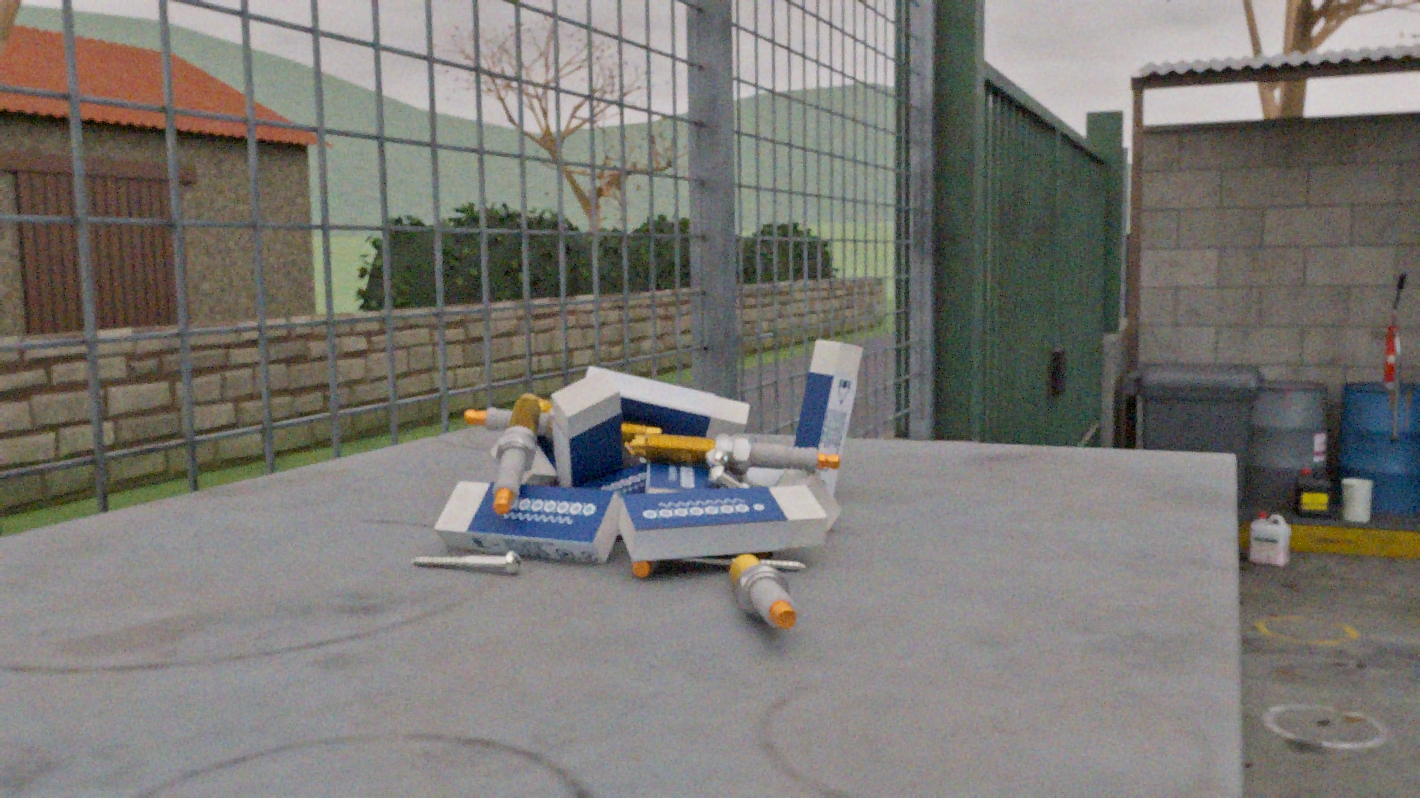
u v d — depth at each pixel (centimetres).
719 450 43.9
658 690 29.6
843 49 179.1
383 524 49.1
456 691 29.8
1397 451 575.4
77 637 34.7
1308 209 618.7
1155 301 651.1
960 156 226.8
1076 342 450.8
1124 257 650.8
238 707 29.0
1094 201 495.2
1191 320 645.4
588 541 41.4
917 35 223.4
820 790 23.9
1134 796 23.5
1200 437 522.9
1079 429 474.2
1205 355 644.7
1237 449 518.0
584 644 33.3
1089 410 503.9
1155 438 529.9
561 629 34.7
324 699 29.4
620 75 114.6
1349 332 617.9
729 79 134.1
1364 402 581.2
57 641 34.3
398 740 26.8
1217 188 633.6
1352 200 610.9
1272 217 625.4
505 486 42.6
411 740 26.8
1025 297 343.5
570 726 27.4
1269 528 546.7
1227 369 524.4
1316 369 625.5
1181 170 639.6
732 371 137.4
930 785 24.1
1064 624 34.4
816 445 52.5
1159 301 650.4
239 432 71.9
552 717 28.0
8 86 57.7
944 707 28.2
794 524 40.6
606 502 42.3
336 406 79.2
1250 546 553.3
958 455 63.7
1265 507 636.2
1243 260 632.8
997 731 26.8
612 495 42.5
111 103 63.1
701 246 133.0
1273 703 382.0
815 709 28.2
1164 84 560.0
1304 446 592.2
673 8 124.7
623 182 115.7
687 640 33.5
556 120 104.3
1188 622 34.4
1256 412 600.7
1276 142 621.0
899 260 233.2
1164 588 37.9
